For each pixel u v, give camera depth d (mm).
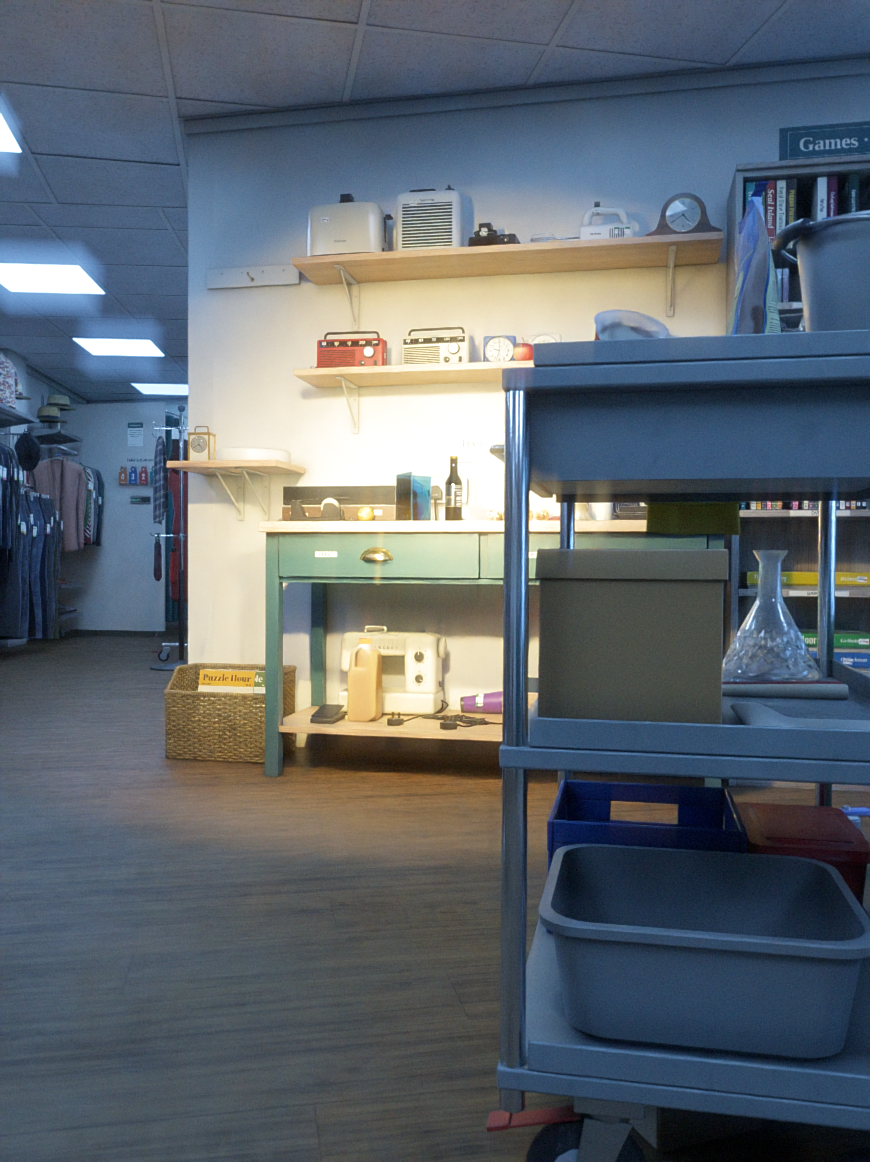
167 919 1838
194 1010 1466
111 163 4030
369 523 2944
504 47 3104
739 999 943
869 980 1138
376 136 3482
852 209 2894
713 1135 1143
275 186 3561
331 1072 1290
